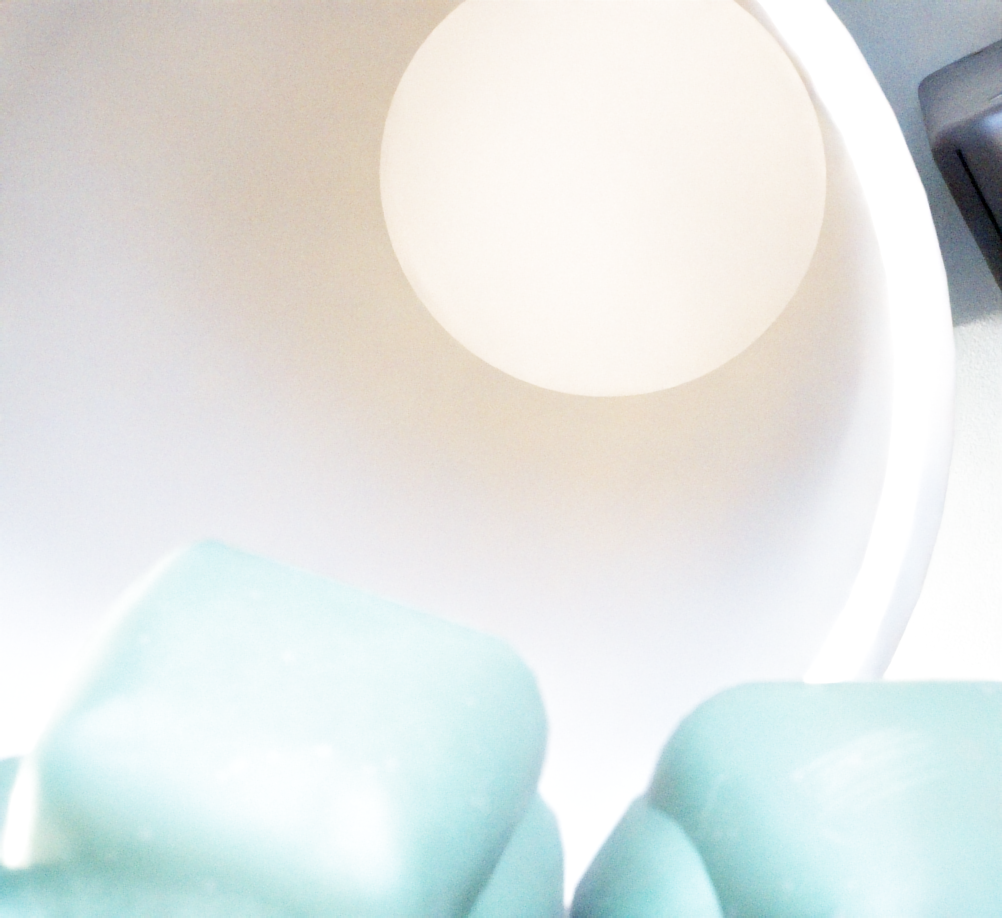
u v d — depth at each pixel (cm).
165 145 15.4
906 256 9.7
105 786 5.0
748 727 6.0
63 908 5.1
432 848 5.2
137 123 14.7
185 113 15.5
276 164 17.8
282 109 17.5
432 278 20.9
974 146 11.2
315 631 5.5
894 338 10.9
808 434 15.3
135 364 15.3
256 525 15.9
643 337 20.8
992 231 11.5
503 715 5.7
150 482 15.0
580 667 14.7
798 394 16.8
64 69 13.0
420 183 20.5
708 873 5.9
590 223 20.4
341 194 19.5
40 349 14.0
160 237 15.8
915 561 10.3
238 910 5.0
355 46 18.2
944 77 17.1
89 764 5.0
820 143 19.8
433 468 18.4
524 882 5.8
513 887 5.7
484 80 20.1
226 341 16.9
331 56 17.8
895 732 6.0
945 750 6.0
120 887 5.1
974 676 22.3
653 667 14.0
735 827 5.8
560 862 6.0
